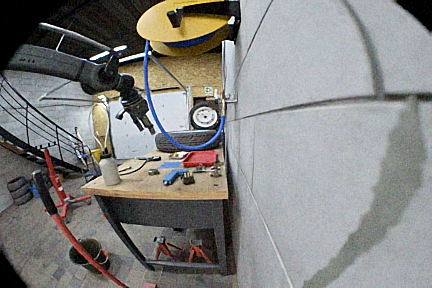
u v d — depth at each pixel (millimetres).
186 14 258
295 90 111
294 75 106
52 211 161
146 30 269
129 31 1424
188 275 721
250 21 187
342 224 63
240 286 550
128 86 364
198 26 289
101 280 459
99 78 244
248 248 366
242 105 406
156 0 722
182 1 219
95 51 1709
